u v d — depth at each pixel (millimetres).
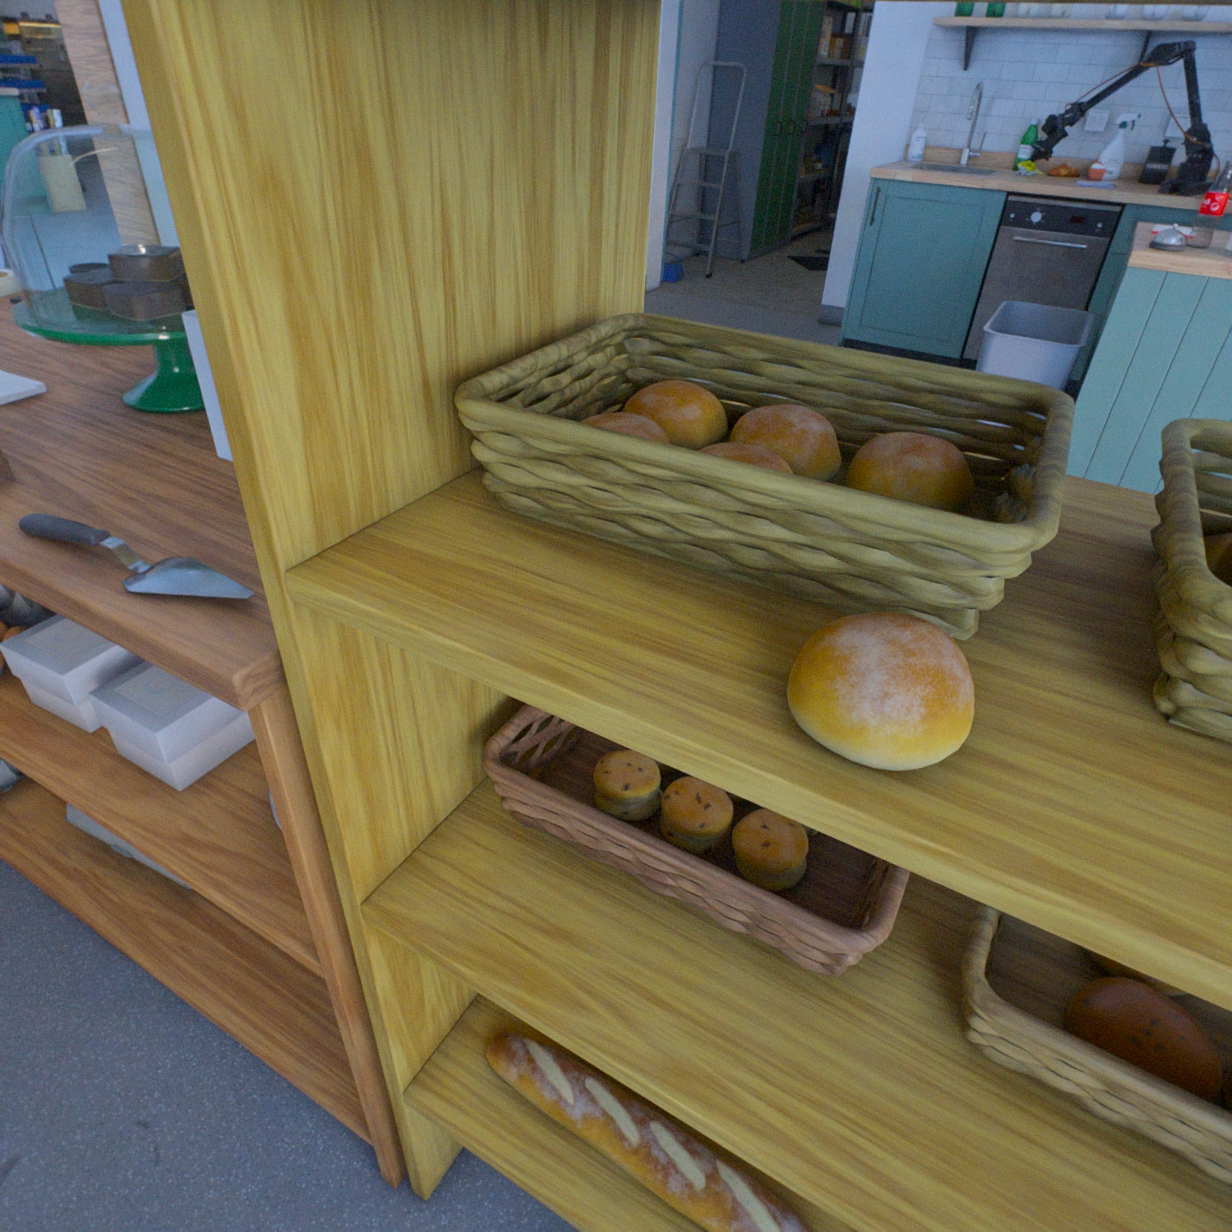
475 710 760
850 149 4353
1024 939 681
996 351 2479
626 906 701
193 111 367
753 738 392
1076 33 3678
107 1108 1128
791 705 391
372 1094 920
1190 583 367
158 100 363
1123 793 372
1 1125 1105
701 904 676
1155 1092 505
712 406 630
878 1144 553
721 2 5589
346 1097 1043
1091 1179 541
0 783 1446
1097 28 3463
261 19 380
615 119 656
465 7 485
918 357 4164
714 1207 770
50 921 1363
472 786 802
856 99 8738
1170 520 421
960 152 4099
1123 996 606
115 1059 1183
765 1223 763
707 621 474
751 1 5497
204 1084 1160
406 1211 1043
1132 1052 573
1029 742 398
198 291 412
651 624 469
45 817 1396
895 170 3735
